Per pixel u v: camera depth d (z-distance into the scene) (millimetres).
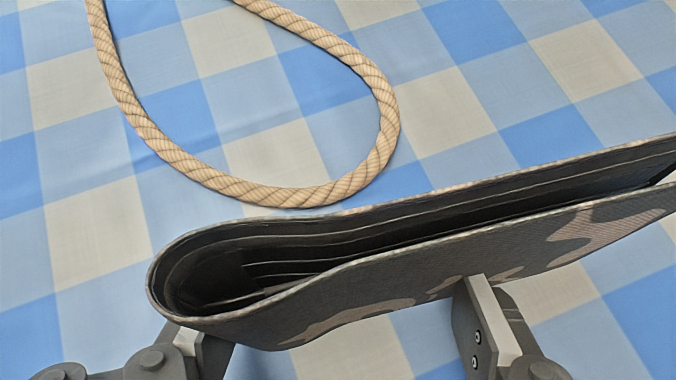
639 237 174
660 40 213
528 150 191
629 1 223
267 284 127
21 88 208
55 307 167
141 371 92
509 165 188
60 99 206
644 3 223
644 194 81
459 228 108
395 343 160
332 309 114
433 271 103
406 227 95
